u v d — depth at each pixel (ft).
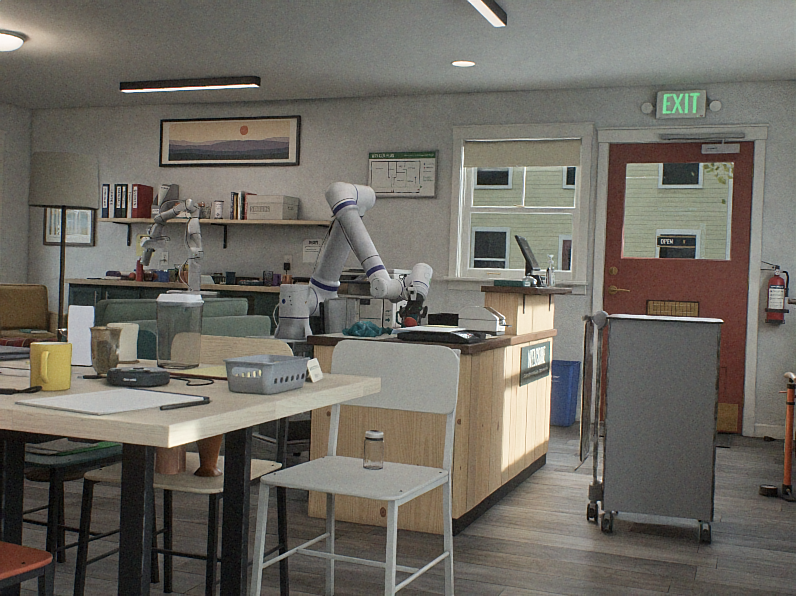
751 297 21.381
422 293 15.003
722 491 15.457
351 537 11.933
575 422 22.571
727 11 16.118
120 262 27.611
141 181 27.343
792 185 21.123
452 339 12.286
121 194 26.489
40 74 23.494
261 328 19.690
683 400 12.332
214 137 26.392
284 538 9.144
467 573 10.638
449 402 9.044
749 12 16.135
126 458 6.344
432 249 24.163
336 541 11.730
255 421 6.107
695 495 12.294
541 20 17.050
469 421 12.462
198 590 9.759
